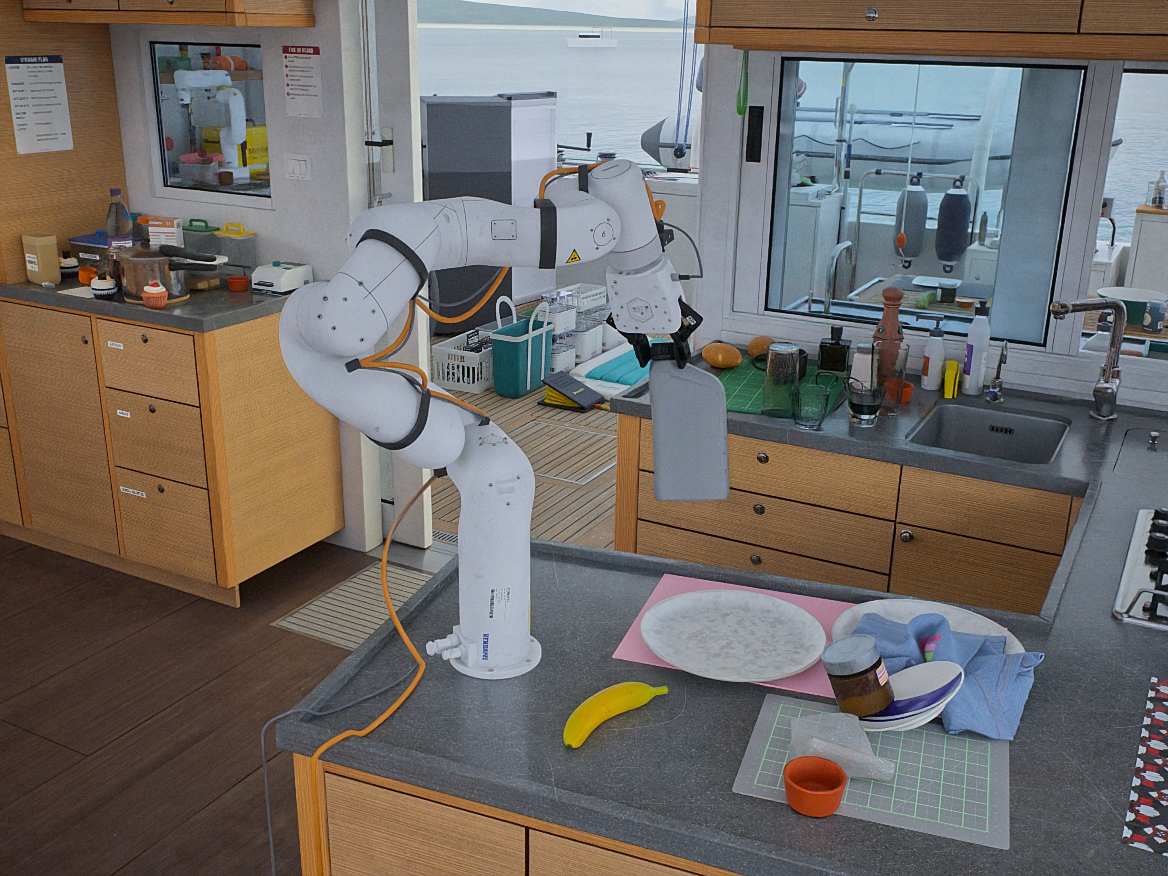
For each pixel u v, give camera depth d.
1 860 2.569
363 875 1.465
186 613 3.651
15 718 3.089
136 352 3.529
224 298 3.662
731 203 3.089
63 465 3.853
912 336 2.969
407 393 1.424
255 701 3.187
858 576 2.552
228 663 3.372
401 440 1.421
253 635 3.528
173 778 2.858
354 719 1.466
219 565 3.625
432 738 1.430
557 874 1.347
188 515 3.628
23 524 4.057
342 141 3.640
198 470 3.547
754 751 1.412
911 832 1.278
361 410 1.397
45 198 3.861
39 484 3.944
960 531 2.414
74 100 3.894
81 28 3.870
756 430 2.554
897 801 1.325
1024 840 1.269
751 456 2.592
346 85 3.584
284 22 3.446
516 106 7.122
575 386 5.736
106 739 3.007
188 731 3.047
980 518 2.386
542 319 6.063
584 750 1.412
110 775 2.864
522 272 7.503
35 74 3.751
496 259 1.461
